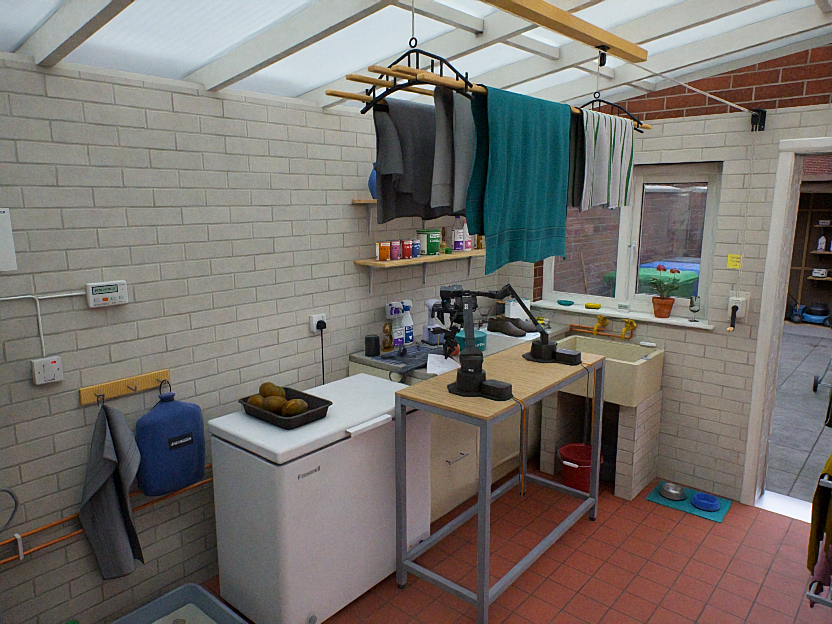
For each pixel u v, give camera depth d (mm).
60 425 2254
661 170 3678
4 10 1868
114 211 2304
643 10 2467
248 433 2360
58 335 2210
